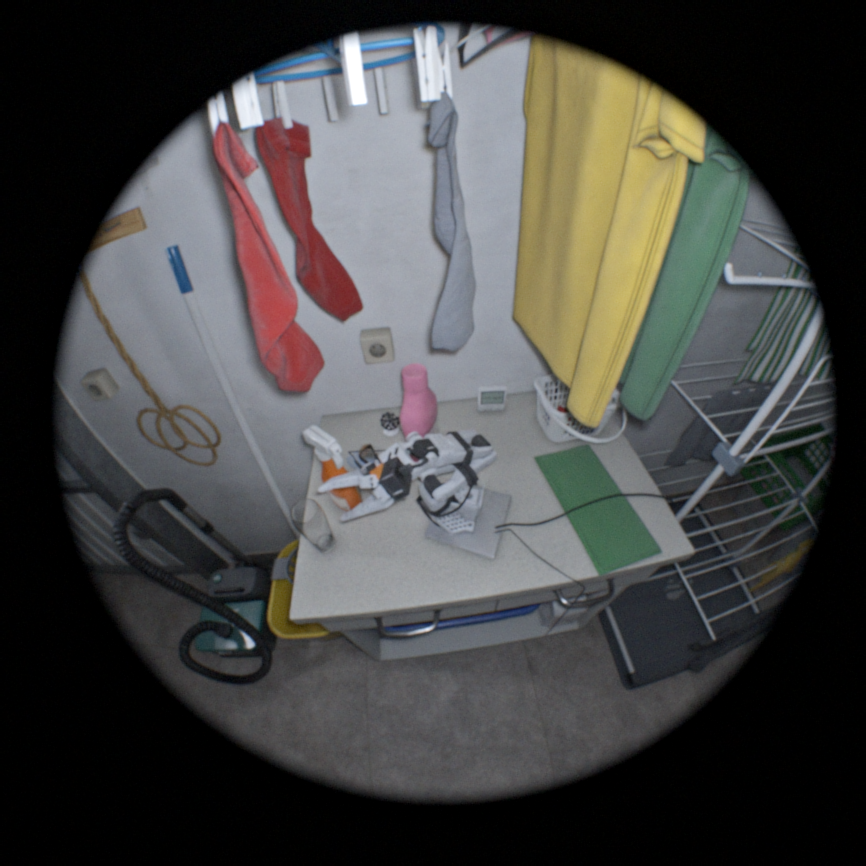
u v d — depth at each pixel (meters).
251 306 0.321
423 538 0.685
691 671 1.113
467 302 0.449
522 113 0.535
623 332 0.353
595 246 0.373
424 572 0.635
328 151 0.542
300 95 0.473
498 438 0.871
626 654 1.163
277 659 1.231
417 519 0.716
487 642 1.189
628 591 1.369
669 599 1.326
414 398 0.670
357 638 0.906
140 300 0.659
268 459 1.063
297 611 0.586
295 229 0.418
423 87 0.227
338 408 0.954
